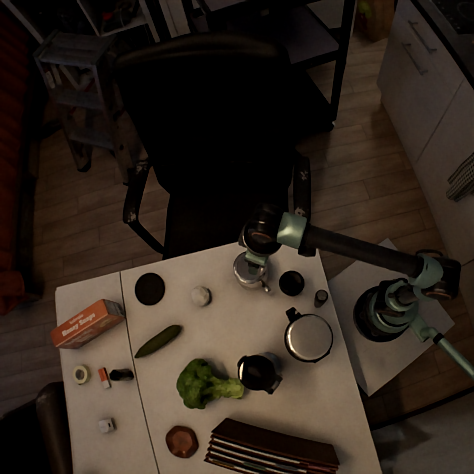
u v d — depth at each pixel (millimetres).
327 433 848
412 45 1439
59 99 1501
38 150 1996
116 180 1925
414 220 1853
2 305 1339
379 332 945
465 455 854
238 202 1346
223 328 944
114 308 898
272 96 946
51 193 1896
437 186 1618
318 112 1854
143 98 933
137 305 958
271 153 1115
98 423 811
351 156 1984
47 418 963
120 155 1698
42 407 977
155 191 1899
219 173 1200
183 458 811
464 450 889
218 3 976
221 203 1343
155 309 956
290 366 911
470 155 1205
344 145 2009
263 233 491
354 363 1019
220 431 713
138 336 927
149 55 810
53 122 2048
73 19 1701
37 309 1645
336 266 1764
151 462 801
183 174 1199
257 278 890
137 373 889
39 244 1779
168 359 908
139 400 862
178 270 998
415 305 829
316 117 1842
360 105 2115
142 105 956
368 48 2307
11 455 880
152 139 1066
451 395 1536
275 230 499
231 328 944
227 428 755
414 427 1287
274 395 883
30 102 1867
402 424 1386
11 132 1605
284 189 1311
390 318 828
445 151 1458
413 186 1924
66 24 1705
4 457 843
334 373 906
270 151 1110
